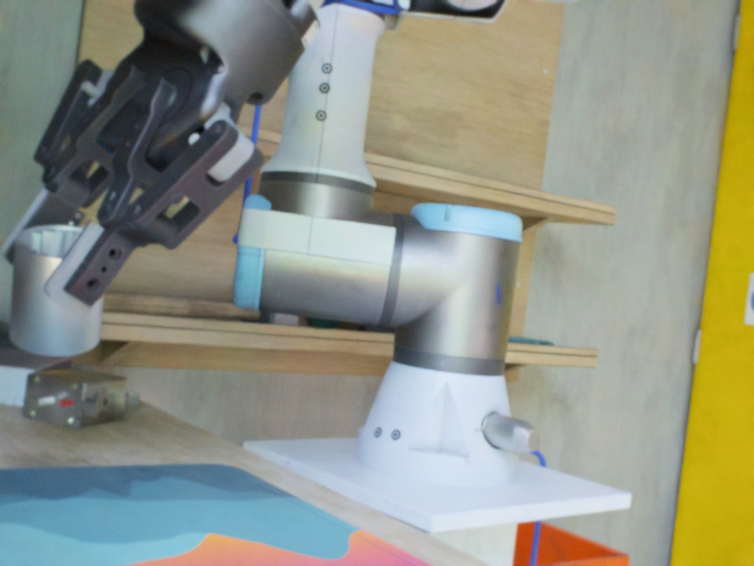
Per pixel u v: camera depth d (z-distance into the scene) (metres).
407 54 1.448
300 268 0.690
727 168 1.924
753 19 1.909
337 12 0.706
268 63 0.419
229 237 1.292
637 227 1.836
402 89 1.447
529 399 1.695
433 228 0.712
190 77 0.414
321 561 0.381
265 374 1.365
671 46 1.853
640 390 1.881
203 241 1.269
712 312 1.920
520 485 0.721
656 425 1.921
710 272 1.933
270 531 0.415
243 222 0.687
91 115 0.432
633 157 1.812
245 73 0.413
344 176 0.698
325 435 1.436
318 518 0.445
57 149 0.451
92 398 0.608
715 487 1.877
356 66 0.716
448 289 0.704
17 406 0.645
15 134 1.133
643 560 1.931
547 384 1.719
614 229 1.796
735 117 1.921
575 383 1.765
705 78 1.926
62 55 1.158
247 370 1.325
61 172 0.435
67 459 0.512
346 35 0.711
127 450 0.552
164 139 0.409
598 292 1.783
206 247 1.273
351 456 0.751
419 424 0.696
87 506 0.418
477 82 1.537
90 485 0.454
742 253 1.879
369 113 1.414
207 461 0.549
